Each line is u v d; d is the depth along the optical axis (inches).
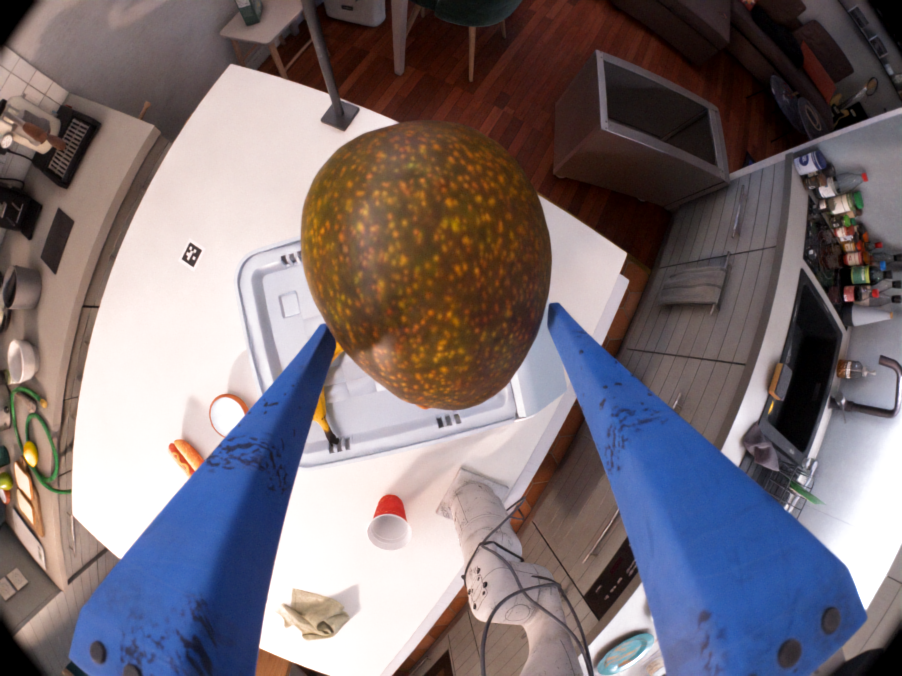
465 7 40.30
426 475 27.19
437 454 27.24
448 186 2.97
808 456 33.43
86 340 26.37
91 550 31.14
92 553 31.38
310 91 24.89
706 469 2.02
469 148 3.20
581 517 47.36
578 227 28.04
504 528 20.24
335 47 57.11
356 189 2.96
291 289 16.63
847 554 19.96
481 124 61.44
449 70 60.25
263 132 24.57
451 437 17.09
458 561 27.80
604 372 3.16
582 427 64.80
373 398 17.30
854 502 23.18
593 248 28.26
